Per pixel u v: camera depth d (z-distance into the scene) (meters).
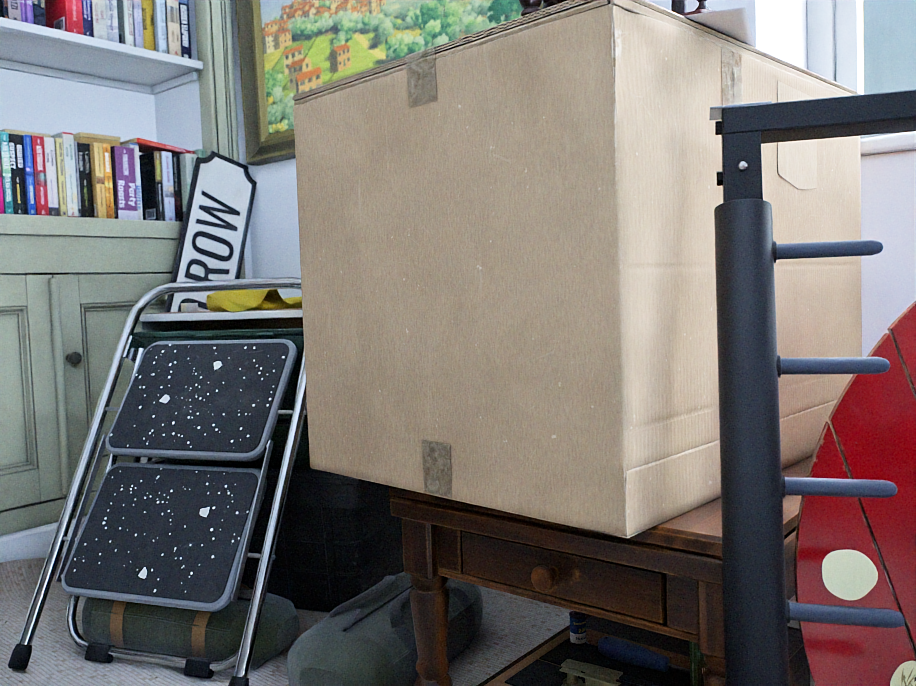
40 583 1.497
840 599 0.773
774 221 0.988
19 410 1.939
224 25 2.324
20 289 1.926
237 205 2.330
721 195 0.887
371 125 0.983
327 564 1.639
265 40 2.283
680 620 0.814
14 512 1.920
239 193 2.340
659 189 0.793
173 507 1.490
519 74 0.816
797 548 0.784
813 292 1.079
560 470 0.813
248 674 1.311
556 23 0.779
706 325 0.867
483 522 0.936
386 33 1.986
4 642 1.578
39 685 1.394
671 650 1.192
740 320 0.720
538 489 0.835
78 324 2.034
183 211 2.310
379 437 1.012
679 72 0.820
